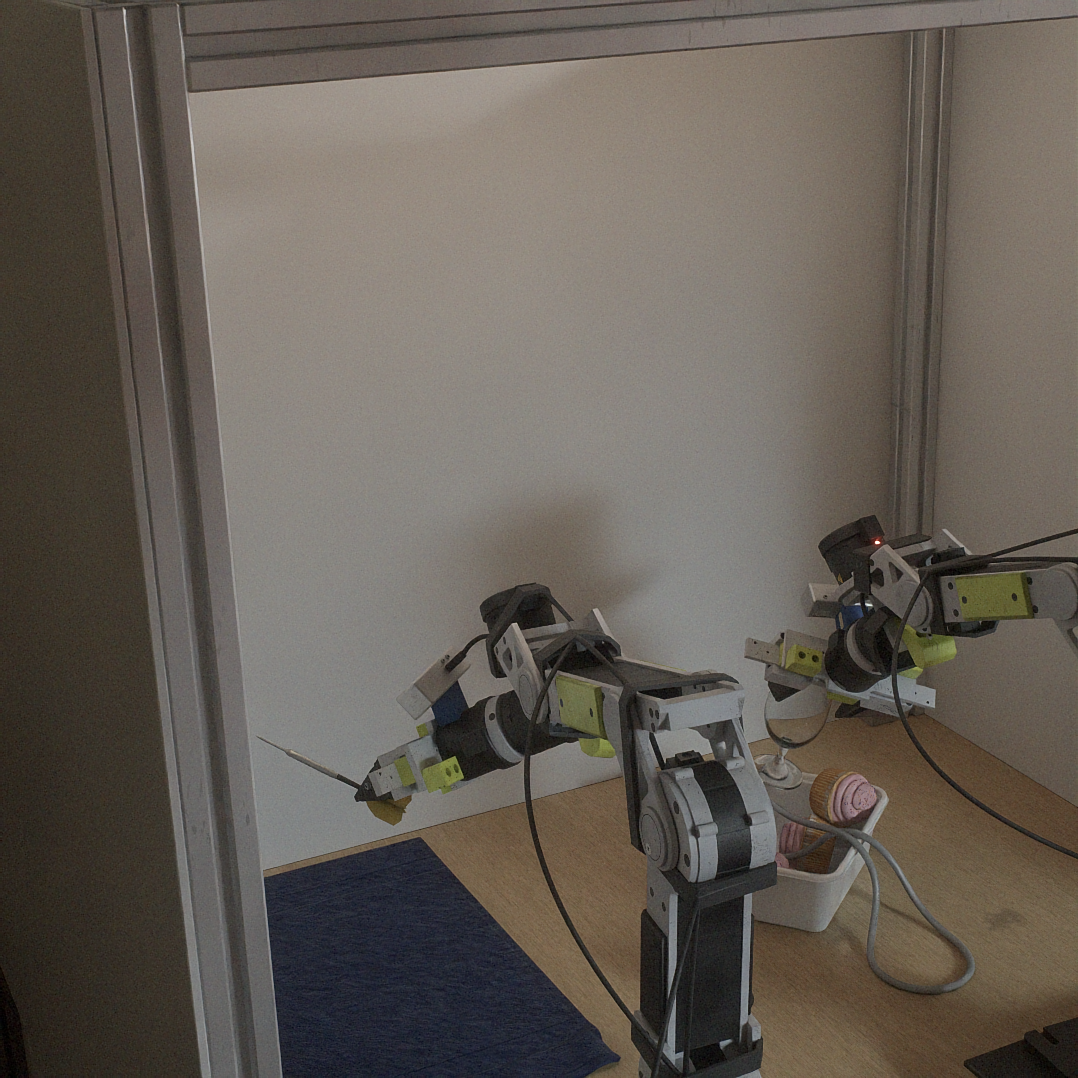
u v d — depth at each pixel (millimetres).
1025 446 2075
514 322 1967
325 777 2032
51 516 1118
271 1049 1028
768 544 2205
